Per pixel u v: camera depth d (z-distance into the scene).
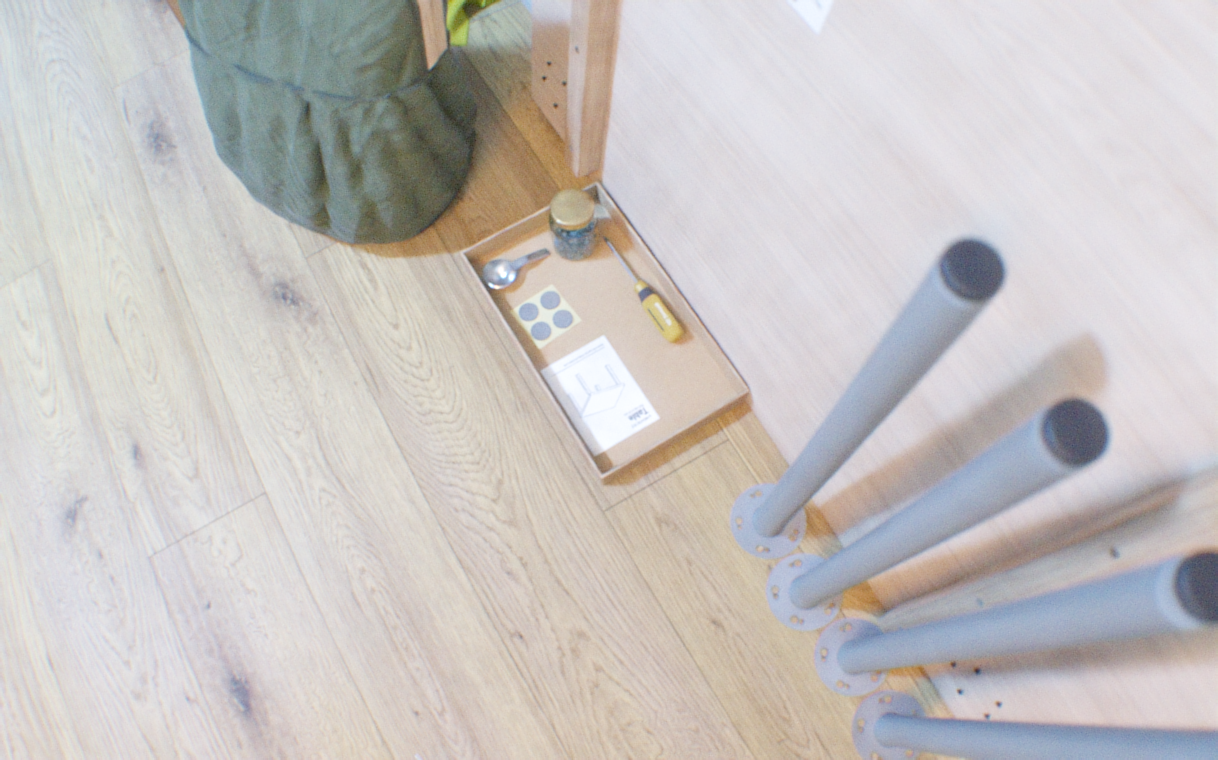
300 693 1.043
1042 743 0.589
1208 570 0.377
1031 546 0.730
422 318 1.231
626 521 1.122
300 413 1.181
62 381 1.205
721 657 1.056
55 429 1.177
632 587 1.091
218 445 1.165
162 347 1.222
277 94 1.022
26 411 1.188
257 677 1.050
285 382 1.199
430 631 1.072
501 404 1.183
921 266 0.703
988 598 0.761
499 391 1.189
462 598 1.088
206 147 1.356
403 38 0.940
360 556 1.108
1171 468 0.541
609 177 1.240
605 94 1.103
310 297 1.247
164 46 1.447
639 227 1.229
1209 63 0.392
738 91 0.827
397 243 1.278
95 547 1.112
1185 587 0.375
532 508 1.130
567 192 1.181
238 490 1.142
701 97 0.897
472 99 1.170
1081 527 0.648
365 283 1.254
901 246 0.715
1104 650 0.690
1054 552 0.642
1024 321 0.618
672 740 1.020
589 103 1.102
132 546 1.113
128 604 1.083
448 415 1.178
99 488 1.143
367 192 1.108
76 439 1.171
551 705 1.038
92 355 1.220
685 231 1.097
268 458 1.158
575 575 1.097
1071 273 0.553
